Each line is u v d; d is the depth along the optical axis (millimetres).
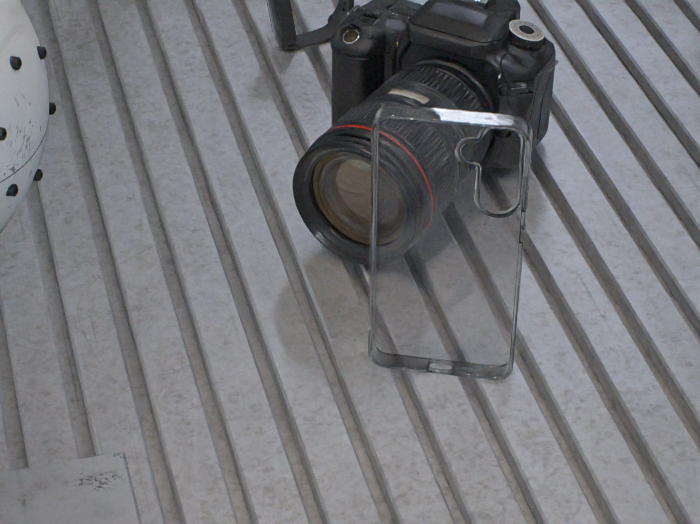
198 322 1004
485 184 1134
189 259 1050
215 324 1003
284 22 1219
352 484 902
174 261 1058
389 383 964
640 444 934
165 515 901
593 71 1222
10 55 518
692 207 1095
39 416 941
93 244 1061
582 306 1017
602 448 924
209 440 927
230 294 1024
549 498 895
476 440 929
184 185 1111
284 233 1081
